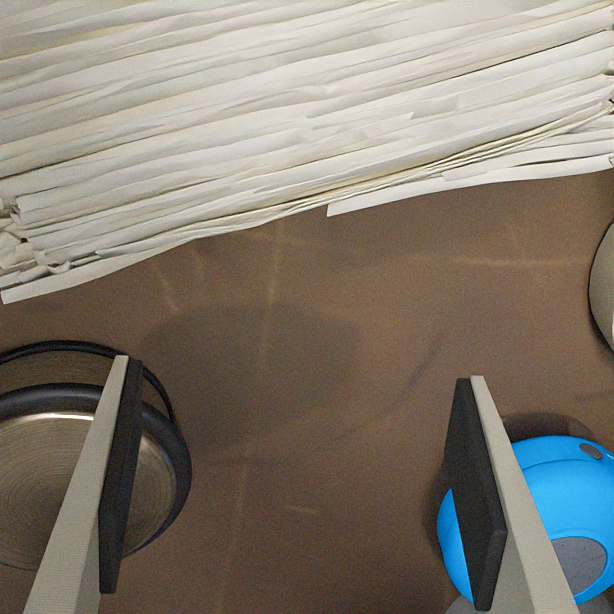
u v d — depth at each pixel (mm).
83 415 391
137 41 290
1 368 411
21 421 387
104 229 330
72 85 297
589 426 494
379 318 436
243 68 298
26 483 401
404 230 413
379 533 513
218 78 299
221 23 288
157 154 313
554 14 292
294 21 290
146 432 402
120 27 287
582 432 495
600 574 468
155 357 429
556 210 420
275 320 428
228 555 504
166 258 403
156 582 507
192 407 447
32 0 281
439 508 509
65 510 131
